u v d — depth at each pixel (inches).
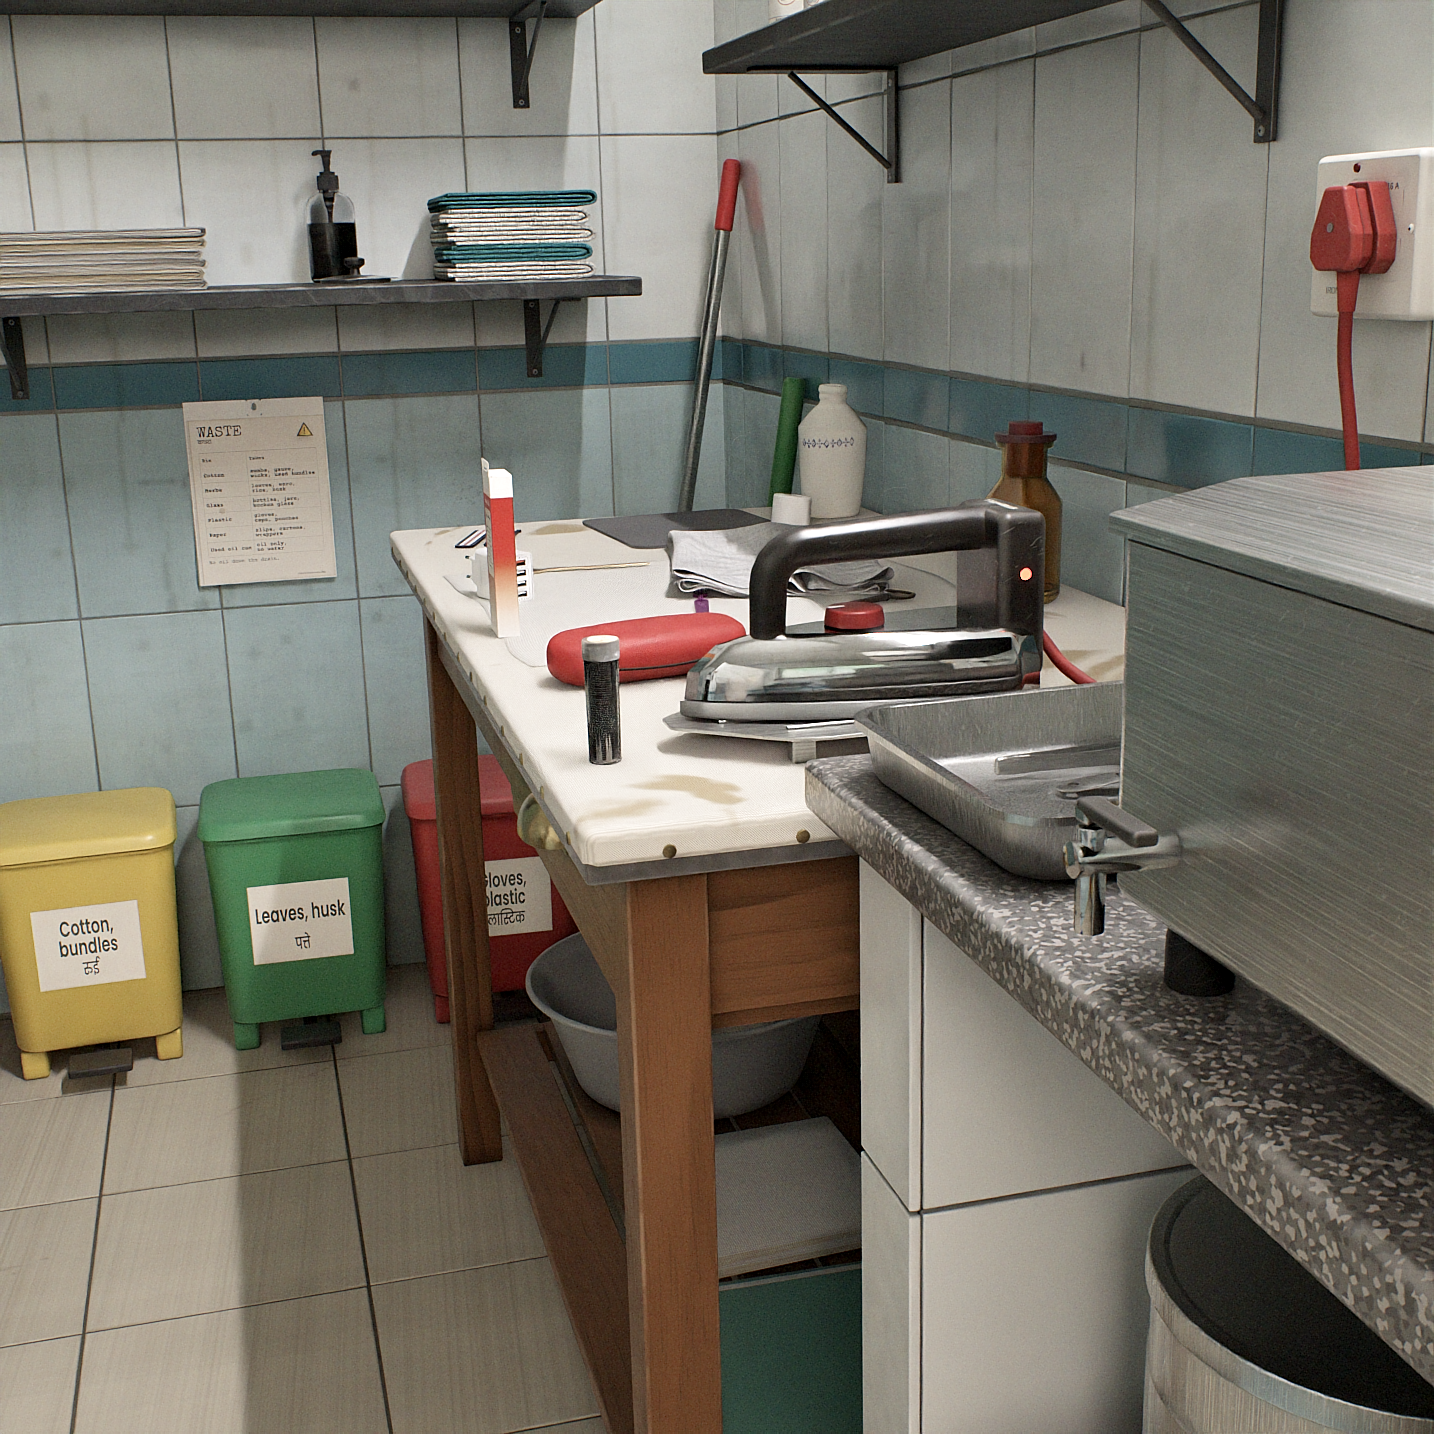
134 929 98.82
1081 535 65.74
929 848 33.29
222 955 101.35
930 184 76.44
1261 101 51.54
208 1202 86.60
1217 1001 26.34
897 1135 39.07
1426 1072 20.16
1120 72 59.87
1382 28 46.47
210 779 108.82
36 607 103.85
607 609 64.01
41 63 97.27
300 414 104.72
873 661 45.29
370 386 105.81
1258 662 22.76
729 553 72.86
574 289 93.14
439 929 103.82
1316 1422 30.50
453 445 107.92
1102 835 24.79
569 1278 66.37
